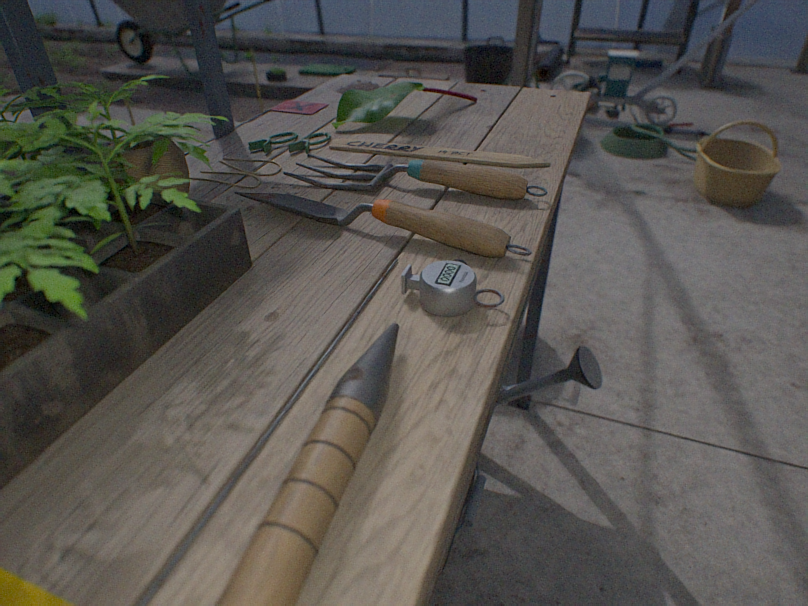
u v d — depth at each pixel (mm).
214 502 295
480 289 427
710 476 1172
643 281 1797
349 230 541
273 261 495
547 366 1469
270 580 225
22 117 3522
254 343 399
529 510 1115
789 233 2044
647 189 2394
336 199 601
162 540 273
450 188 619
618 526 1081
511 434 1279
